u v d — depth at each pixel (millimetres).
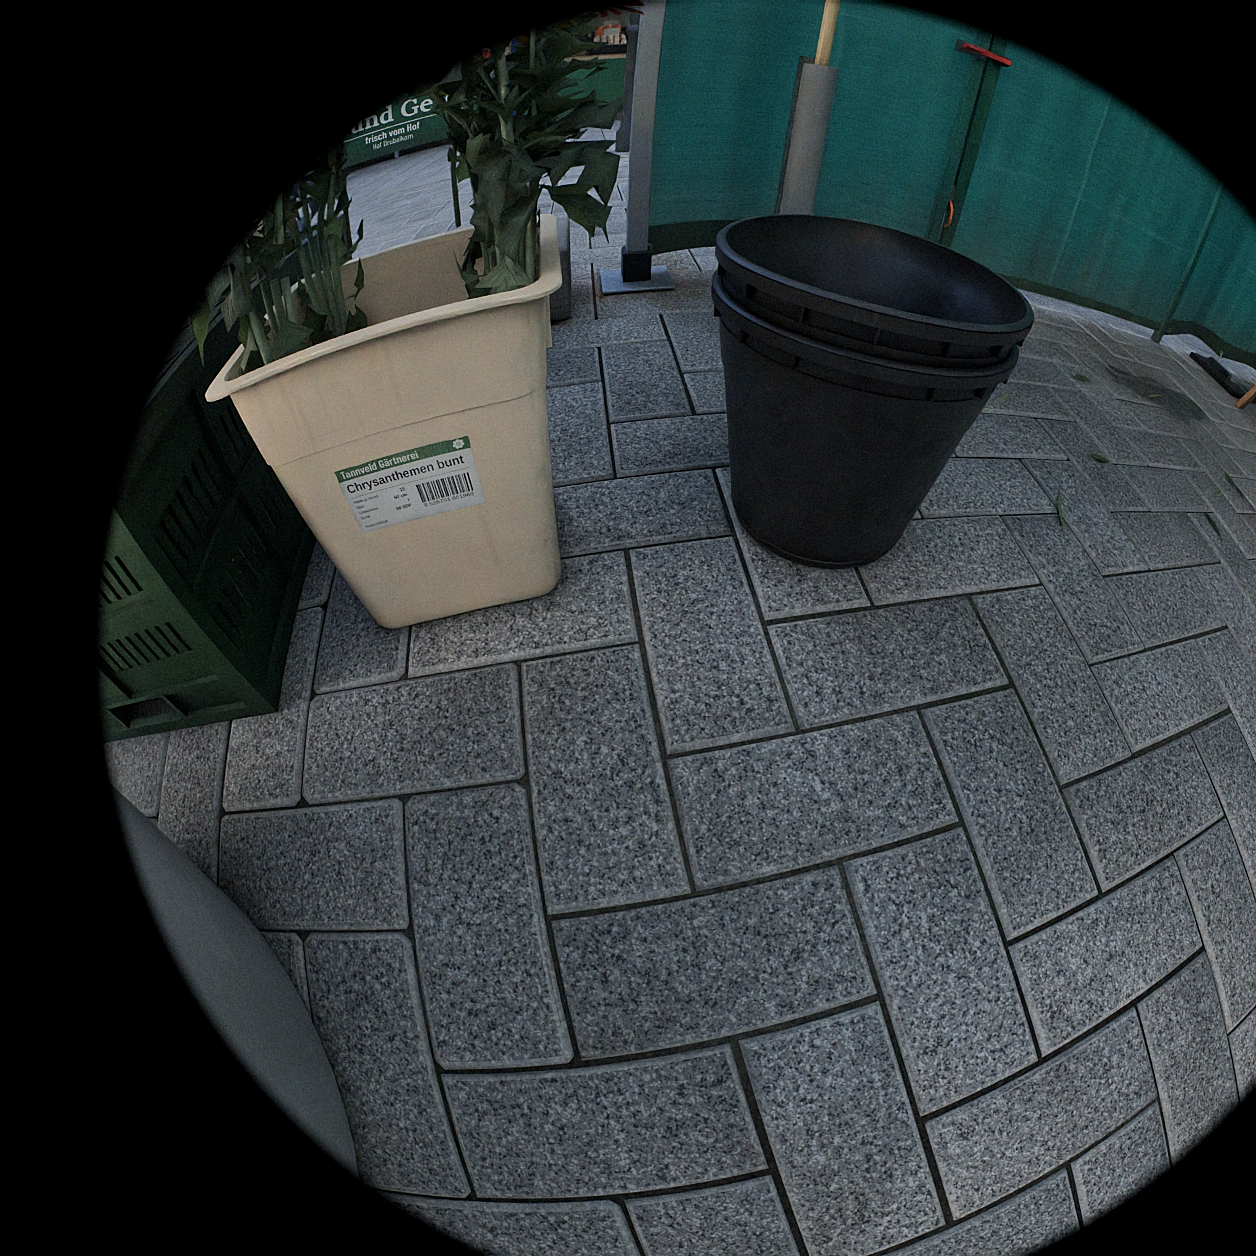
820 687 498
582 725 451
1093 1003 356
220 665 334
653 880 391
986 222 981
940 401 378
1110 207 935
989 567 604
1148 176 835
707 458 647
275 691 409
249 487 379
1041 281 1136
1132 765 485
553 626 498
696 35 553
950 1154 287
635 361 759
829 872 410
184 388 245
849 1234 247
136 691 314
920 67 646
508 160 198
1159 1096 303
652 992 347
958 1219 254
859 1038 341
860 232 458
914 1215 256
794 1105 309
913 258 465
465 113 185
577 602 515
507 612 500
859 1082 321
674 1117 296
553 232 330
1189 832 448
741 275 338
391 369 267
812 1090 316
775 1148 290
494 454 357
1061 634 566
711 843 412
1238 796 476
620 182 1556
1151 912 402
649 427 671
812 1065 327
